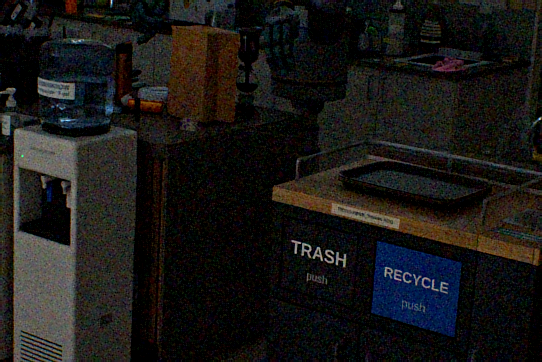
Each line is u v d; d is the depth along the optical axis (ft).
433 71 20.627
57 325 13.658
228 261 15.384
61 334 13.644
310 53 17.366
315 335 10.404
